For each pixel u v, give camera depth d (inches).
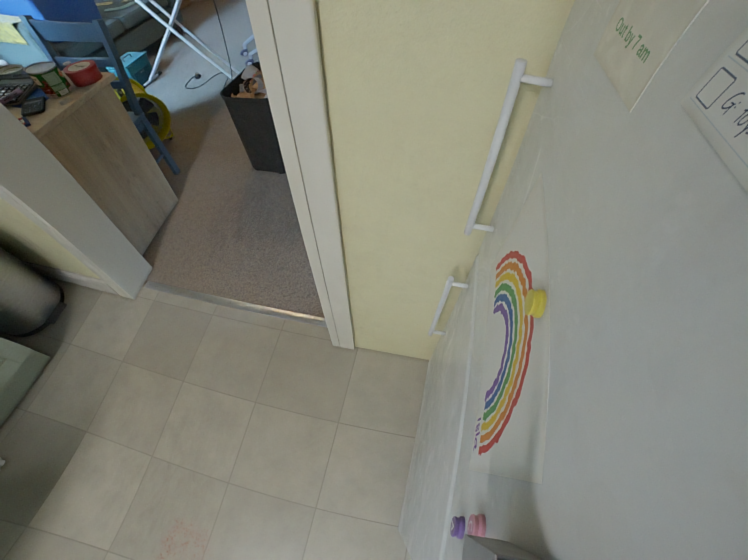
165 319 55.72
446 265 30.25
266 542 38.11
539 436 9.11
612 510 5.42
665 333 5.18
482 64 15.32
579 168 9.81
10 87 43.95
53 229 40.57
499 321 16.43
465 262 29.29
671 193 5.55
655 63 6.41
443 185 22.69
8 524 39.26
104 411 46.99
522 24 13.33
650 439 4.98
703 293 4.55
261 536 38.48
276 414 47.35
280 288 58.68
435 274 31.80
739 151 4.34
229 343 53.35
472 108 17.50
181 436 45.35
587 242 8.73
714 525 3.85
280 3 14.11
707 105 4.98
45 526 38.96
